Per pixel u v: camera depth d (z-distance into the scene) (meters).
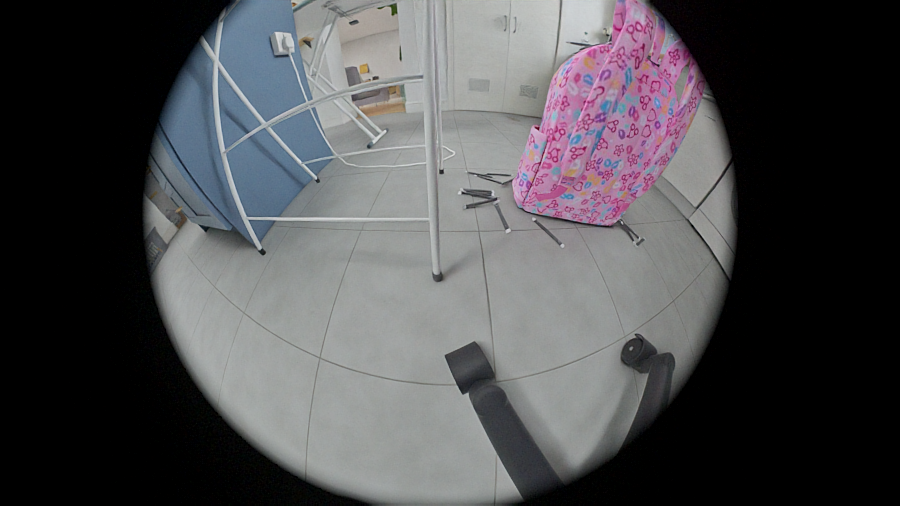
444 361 0.181
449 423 0.111
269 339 0.160
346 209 0.434
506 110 1.530
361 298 0.254
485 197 0.431
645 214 0.360
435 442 0.088
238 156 0.240
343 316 0.226
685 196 0.285
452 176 0.534
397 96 4.352
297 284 0.259
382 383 0.153
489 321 0.222
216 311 0.145
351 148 0.839
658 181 0.504
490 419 0.070
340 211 0.429
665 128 0.107
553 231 0.347
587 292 0.226
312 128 0.554
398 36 3.072
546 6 0.591
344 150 0.831
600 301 0.206
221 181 0.195
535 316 0.217
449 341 0.204
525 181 0.348
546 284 0.256
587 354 0.146
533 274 0.275
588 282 0.240
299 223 0.398
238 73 0.145
